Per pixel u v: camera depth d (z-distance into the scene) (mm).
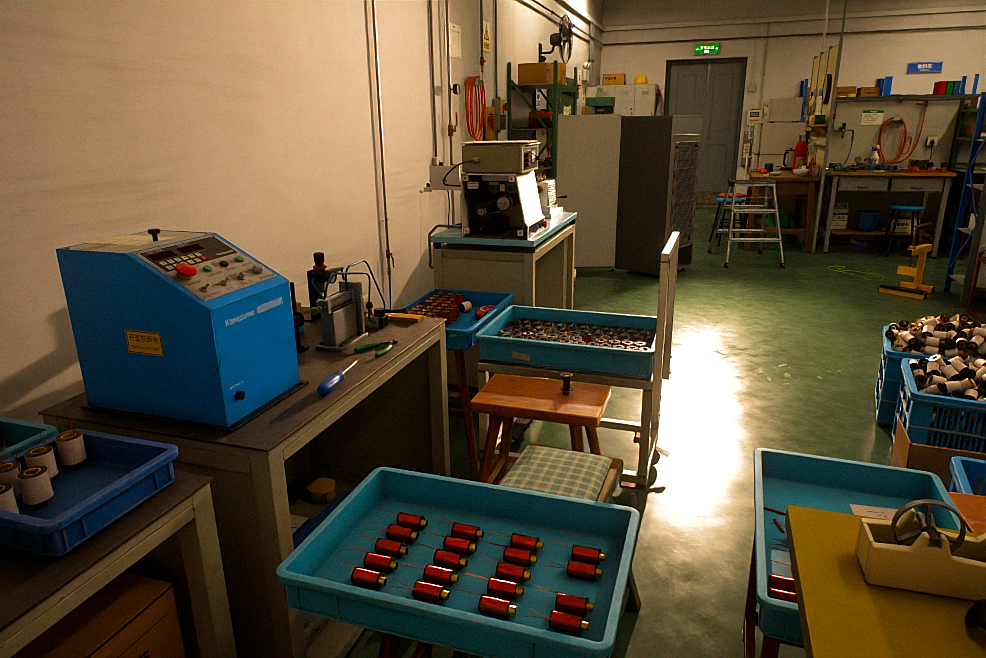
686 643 1712
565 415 1846
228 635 1226
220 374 1287
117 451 1153
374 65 3583
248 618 1409
